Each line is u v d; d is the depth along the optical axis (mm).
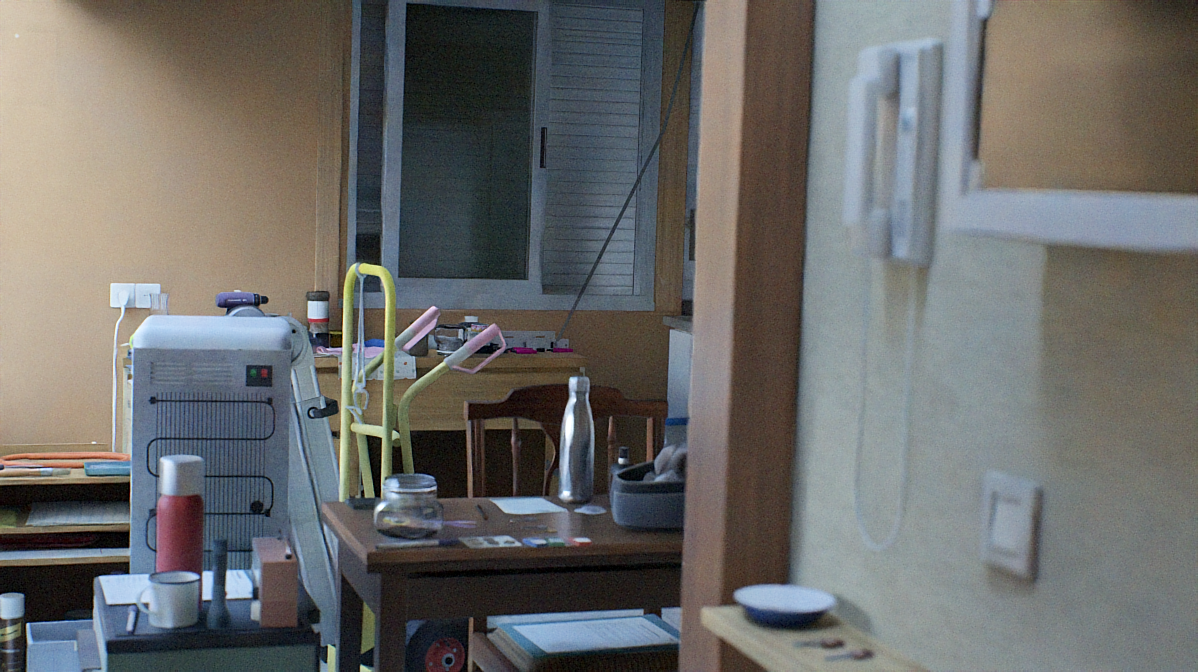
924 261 1712
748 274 1965
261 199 6298
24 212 6051
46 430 6143
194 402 4010
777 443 1996
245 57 6233
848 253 1887
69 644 4339
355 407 4723
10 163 6021
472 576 3126
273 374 4036
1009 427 1580
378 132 6565
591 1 6606
